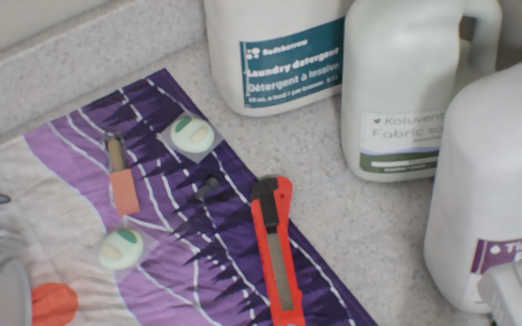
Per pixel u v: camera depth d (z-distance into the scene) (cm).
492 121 66.6
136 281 83.9
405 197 88.8
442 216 75.7
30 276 84.5
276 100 93.8
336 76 94.7
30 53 90.8
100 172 91.9
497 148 65.8
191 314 81.5
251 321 80.8
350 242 85.8
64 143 94.4
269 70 90.4
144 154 93.1
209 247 85.8
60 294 83.2
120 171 89.1
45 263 85.4
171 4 97.1
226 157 92.5
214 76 96.7
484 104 67.5
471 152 67.2
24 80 92.6
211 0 87.2
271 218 85.9
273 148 93.2
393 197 88.8
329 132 94.2
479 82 69.4
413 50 76.8
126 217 88.3
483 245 72.2
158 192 90.0
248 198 89.2
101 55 96.3
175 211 88.5
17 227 88.0
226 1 84.3
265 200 87.1
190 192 89.9
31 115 96.2
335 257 84.9
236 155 92.6
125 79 100.0
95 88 98.9
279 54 89.1
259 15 84.9
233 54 89.1
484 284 55.1
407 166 87.8
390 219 87.3
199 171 91.5
